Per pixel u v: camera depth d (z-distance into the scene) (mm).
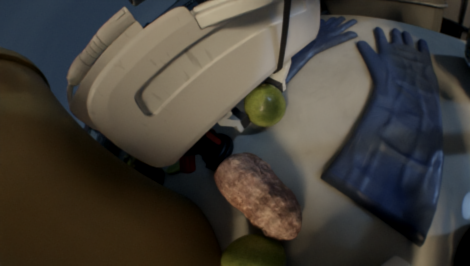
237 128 132
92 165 54
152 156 72
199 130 86
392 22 66
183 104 68
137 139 60
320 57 150
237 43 67
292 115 135
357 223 50
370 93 84
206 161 158
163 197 103
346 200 65
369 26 105
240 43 66
